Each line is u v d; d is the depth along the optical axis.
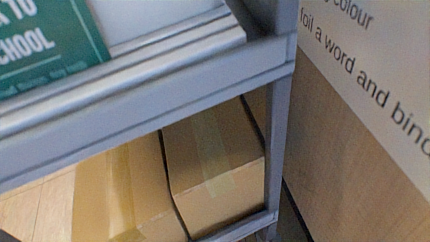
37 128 0.215
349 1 0.274
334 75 0.334
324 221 0.485
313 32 0.356
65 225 0.795
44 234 0.787
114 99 0.222
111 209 0.423
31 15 0.208
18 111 0.226
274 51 0.245
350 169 0.354
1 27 0.206
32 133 0.212
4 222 0.834
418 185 0.247
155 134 0.507
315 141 0.436
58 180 0.902
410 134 0.241
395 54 0.234
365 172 0.323
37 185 0.904
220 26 0.257
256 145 0.419
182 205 0.409
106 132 0.233
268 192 0.433
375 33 0.251
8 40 0.213
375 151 0.295
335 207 0.427
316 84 0.384
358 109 0.305
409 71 0.225
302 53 0.402
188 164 0.416
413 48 0.215
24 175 0.230
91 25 0.228
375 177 0.307
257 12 0.303
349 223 0.395
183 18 0.277
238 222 0.513
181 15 0.274
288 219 0.703
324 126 0.393
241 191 0.446
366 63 0.273
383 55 0.248
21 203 0.868
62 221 0.804
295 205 0.688
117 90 0.231
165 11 0.266
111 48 0.264
